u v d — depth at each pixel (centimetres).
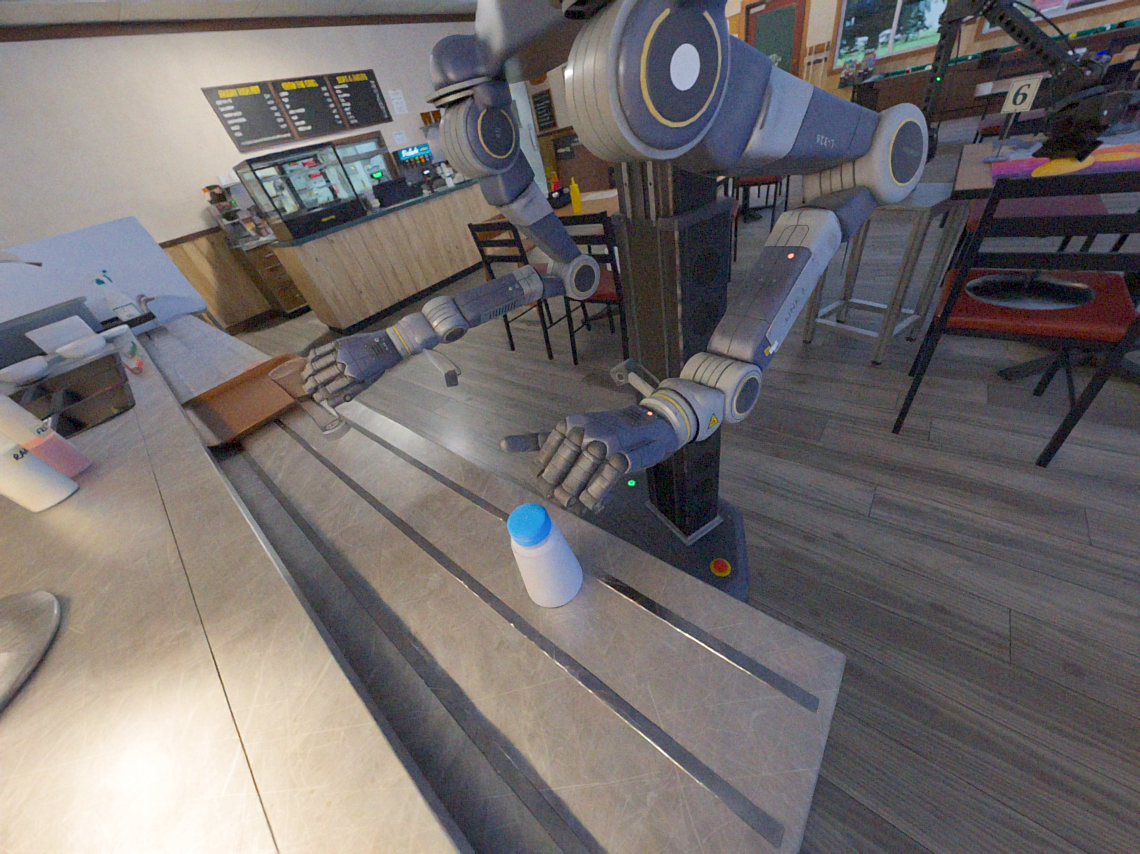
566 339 268.0
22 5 299.2
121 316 210.3
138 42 373.0
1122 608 89.5
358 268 369.3
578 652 34.5
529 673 34.0
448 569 44.3
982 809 71.3
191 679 34.0
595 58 26.5
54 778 29.7
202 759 28.6
